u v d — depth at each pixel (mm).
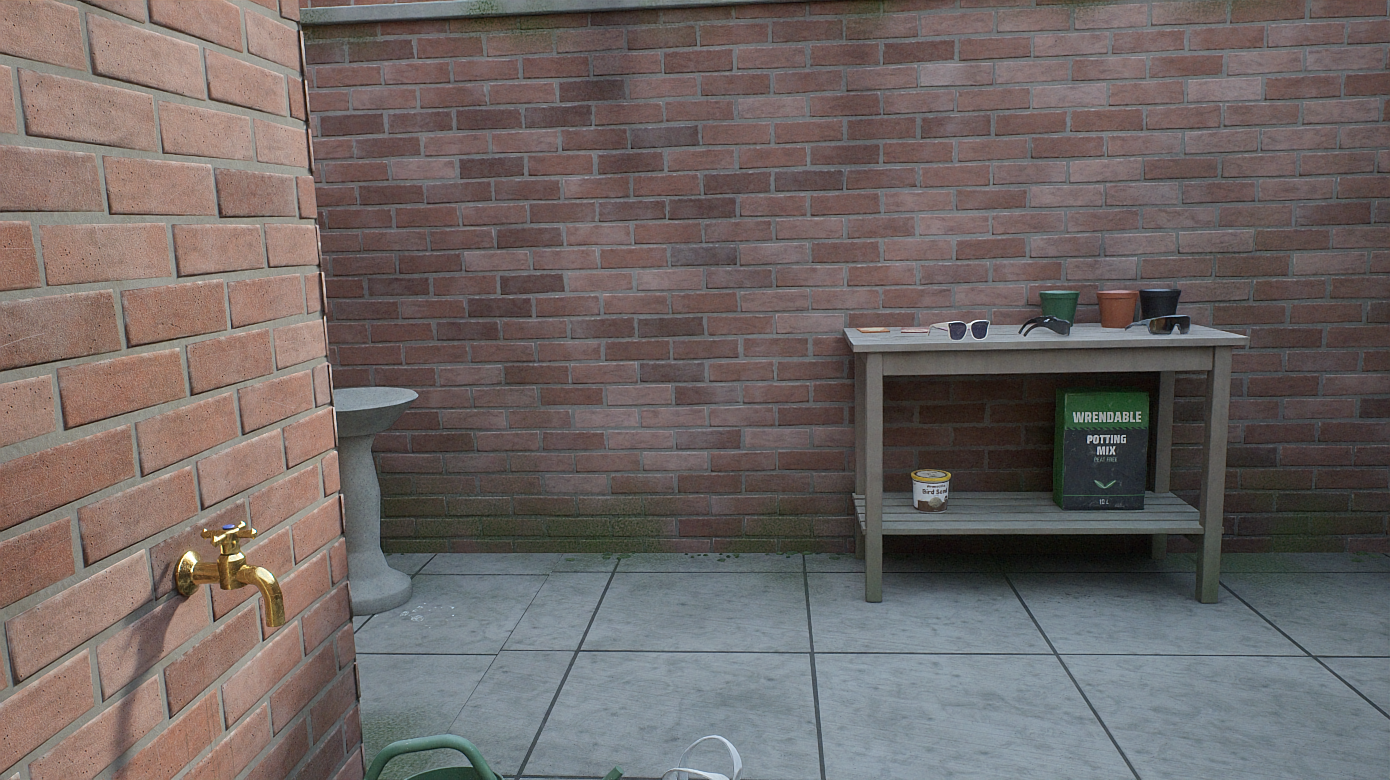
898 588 2992
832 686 2367
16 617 970
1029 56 3033
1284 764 1973
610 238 3227
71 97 1056
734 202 3177
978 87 3062
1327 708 2191
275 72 1494
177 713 1229
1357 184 3013
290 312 1527
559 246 3247
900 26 3050
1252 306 3096
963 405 3220
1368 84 2967
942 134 3089
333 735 1651
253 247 1418
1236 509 3200
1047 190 3091
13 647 964
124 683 1128
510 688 2402
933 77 3065
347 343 3359
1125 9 2990
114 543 1113
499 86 3178
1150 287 3113
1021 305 3155
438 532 3439
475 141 3213
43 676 1006
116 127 1128
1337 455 3146
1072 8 3003
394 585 2967
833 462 3283
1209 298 3101
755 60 3101
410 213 3269
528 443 3360
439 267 3289
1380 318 3069
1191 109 3018
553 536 3406
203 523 1286
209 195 1312
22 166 986
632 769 2025
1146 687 2313
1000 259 3138
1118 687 2317
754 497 3325
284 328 1508
